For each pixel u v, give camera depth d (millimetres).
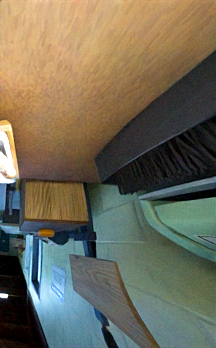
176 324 312
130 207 420
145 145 100
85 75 86
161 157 99
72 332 715
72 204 405
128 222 425
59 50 77
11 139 138
